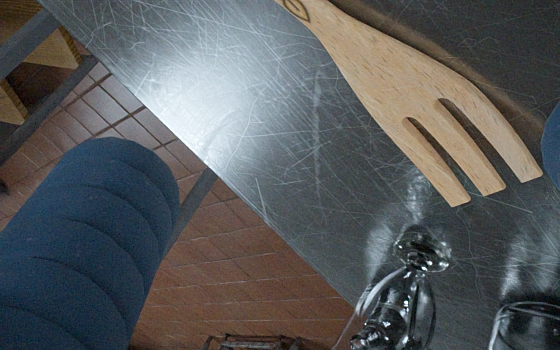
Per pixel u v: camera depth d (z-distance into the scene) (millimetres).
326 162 343
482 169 275
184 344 4060
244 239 2498
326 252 420
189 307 3447
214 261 2805
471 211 319
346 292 451
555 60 230
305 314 2797
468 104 256
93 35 350
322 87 298
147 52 340
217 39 306
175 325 3826
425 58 251
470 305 388
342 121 311
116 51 352
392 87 268
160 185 68
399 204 342
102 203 58
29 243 51
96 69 2037
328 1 252
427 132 290
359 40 255
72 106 2300
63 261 51
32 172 2978
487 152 282
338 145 327
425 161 292
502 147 261
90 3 329
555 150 63
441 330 431
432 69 251
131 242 58
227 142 372
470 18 233
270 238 2392
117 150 67
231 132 362
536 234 309
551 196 284
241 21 289
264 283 2739
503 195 299
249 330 3291
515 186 290
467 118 272
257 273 2693
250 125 348
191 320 3613
